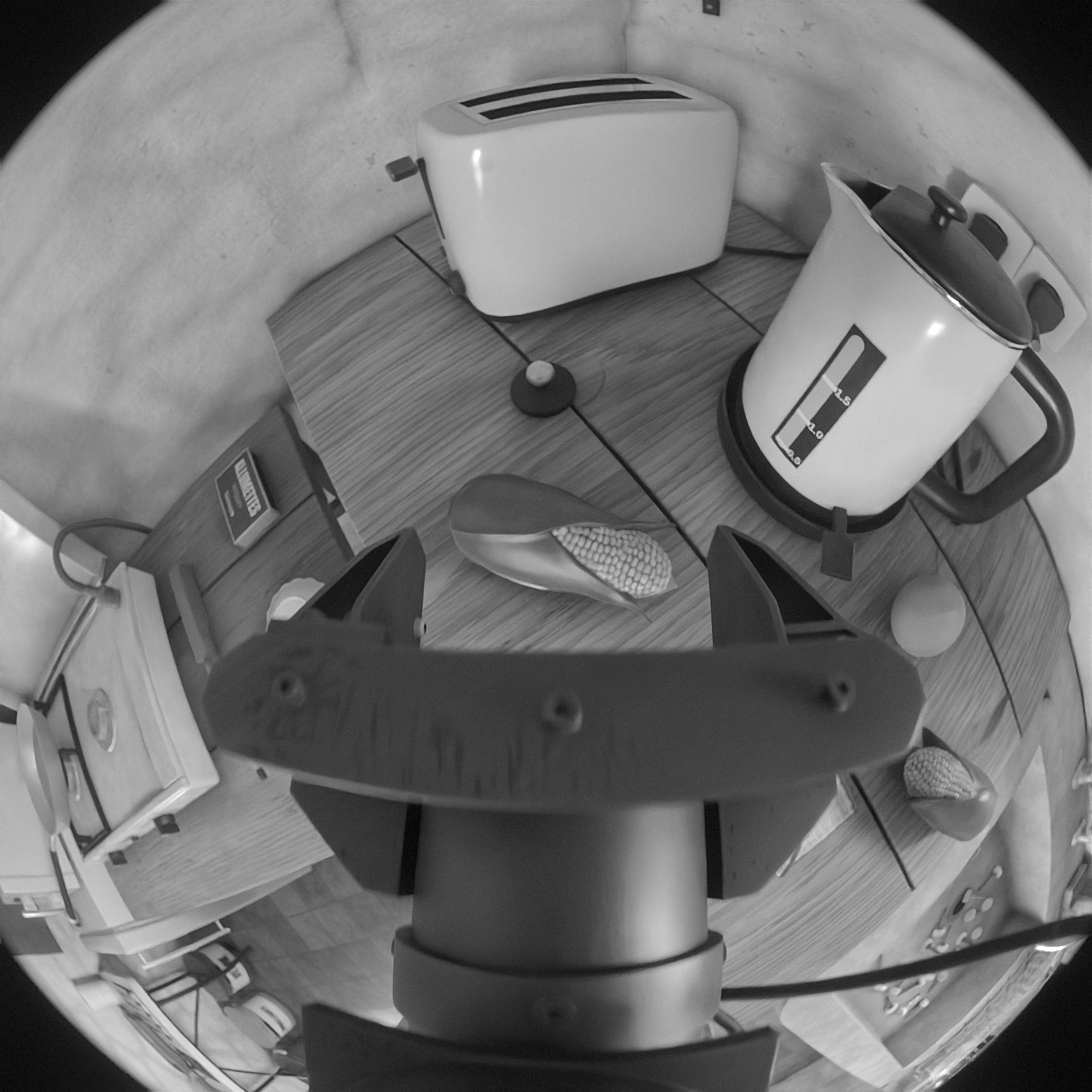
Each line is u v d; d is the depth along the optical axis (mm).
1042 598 235
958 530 272
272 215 323
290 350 394
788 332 209
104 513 428
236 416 522
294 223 356
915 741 234
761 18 122
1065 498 206
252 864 344
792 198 342
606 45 276
